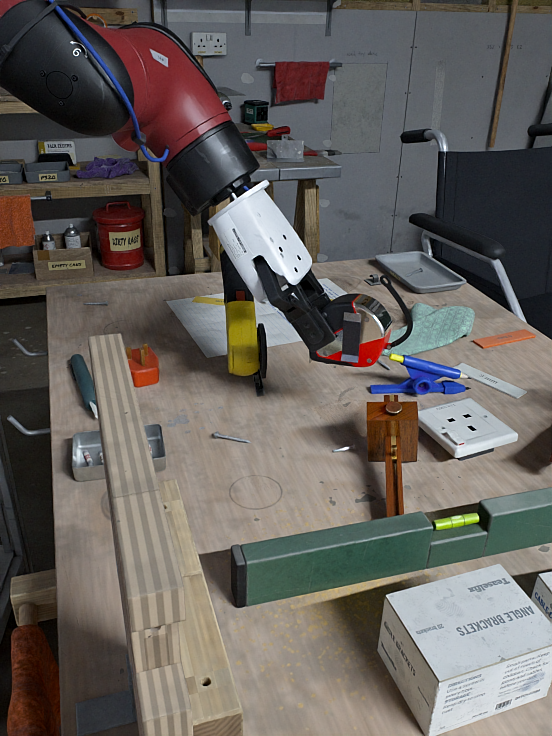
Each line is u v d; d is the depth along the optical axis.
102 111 0.541
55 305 1.069
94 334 0.982
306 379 0.881
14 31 0.512
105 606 0.548
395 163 3.383
